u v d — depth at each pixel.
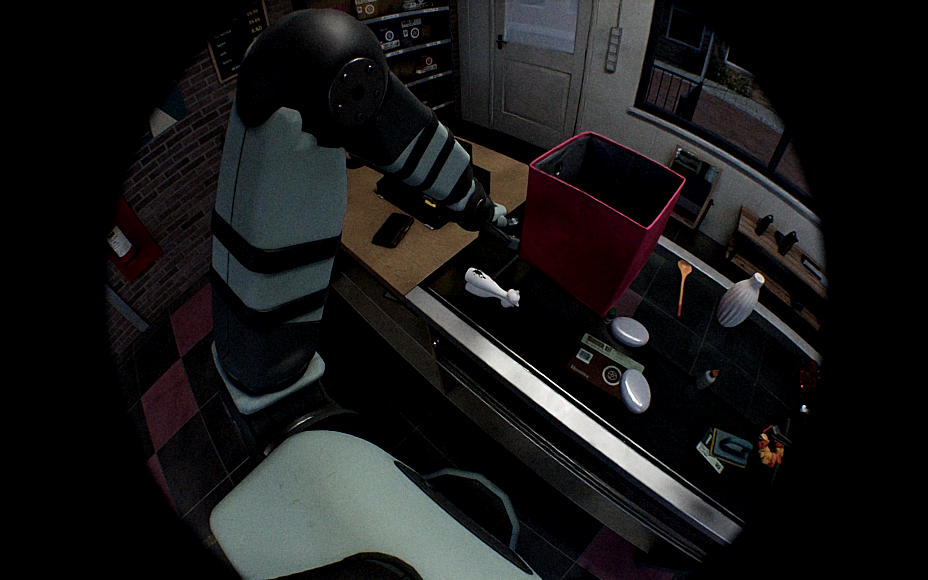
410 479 0.227
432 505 0.207
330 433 0.224
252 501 0.171
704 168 1.861
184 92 1.308
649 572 0.981
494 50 2.560
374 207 0.994
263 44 0.108
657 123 2.028
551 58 2.266
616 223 0.547
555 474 1.233
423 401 1.576
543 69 2.403
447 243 0.884
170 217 1.698
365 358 1.723
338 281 1.902
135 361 1.662
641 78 1.899
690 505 0.455
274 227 0.155
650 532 1.022
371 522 0.173
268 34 0.109
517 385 0.640
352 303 1.801
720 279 0.787
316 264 0.203
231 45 1.347
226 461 1.329
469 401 1.453
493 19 2.297
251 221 0.150
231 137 0.143
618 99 2.129
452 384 1.459
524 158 2.901
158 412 1.448
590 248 0.633
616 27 1.674
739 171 1.739
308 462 0.194
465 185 0.351
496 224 0.547
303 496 0.178
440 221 0.903
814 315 1.526
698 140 1.825
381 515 0.179
